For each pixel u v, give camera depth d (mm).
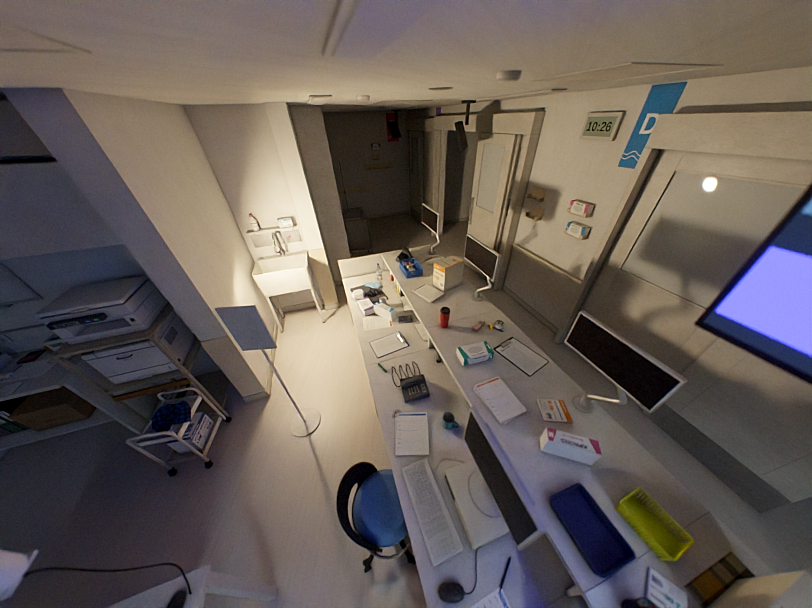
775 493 1769
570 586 1087
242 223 3126
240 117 2575
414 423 1674
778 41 793
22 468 2277
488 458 1107
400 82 1409
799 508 1897
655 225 2118
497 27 576
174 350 2175
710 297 1900
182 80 1108
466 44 704
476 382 1637
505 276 4207
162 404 2179
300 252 3510
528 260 3635
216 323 2119
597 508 1073
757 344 592
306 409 2650
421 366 2071
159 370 2121
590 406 1465
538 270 3498
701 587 910
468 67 1041
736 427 1883
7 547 1847
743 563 956
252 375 2552
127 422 2378
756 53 964
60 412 2236
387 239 6347
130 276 2150
